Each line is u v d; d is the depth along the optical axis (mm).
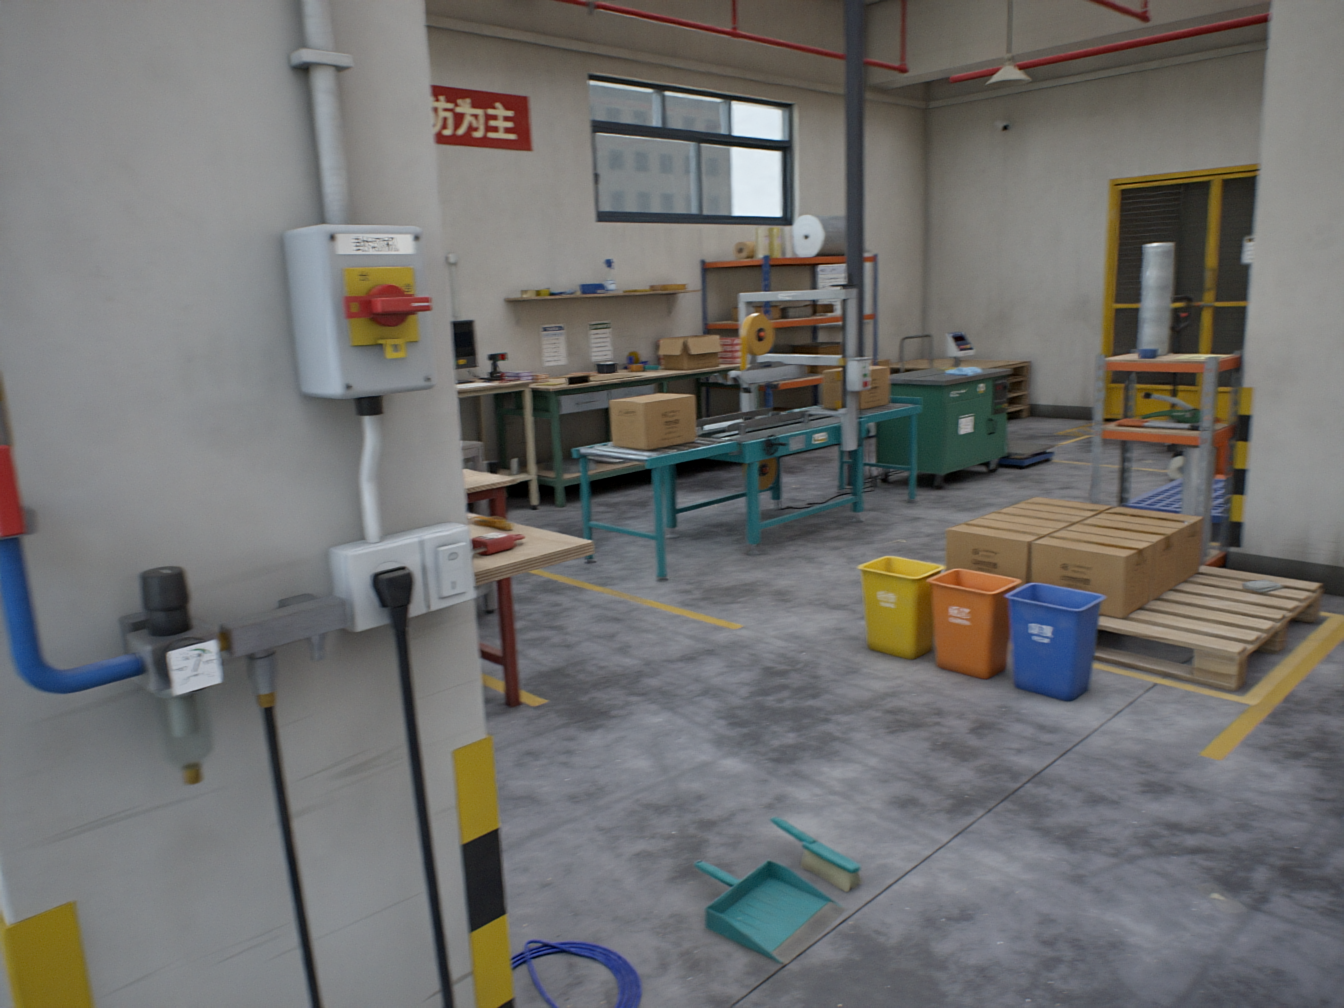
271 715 964
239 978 1038
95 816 921
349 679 1083
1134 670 3584
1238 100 8310
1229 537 4552
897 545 5407
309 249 933
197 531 954
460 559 1103
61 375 859
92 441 882
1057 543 3878
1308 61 4032
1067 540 3914
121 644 919
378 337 963
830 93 9212
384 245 959
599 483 7524
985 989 2013
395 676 1122
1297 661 3600
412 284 981
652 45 7678
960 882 2372
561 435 7527
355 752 1099
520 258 7079
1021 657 3425
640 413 4946
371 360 964
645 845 2588
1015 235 9865
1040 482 6881
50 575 872
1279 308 4256
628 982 2071
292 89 965
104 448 889
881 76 9431
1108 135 9085
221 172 929
